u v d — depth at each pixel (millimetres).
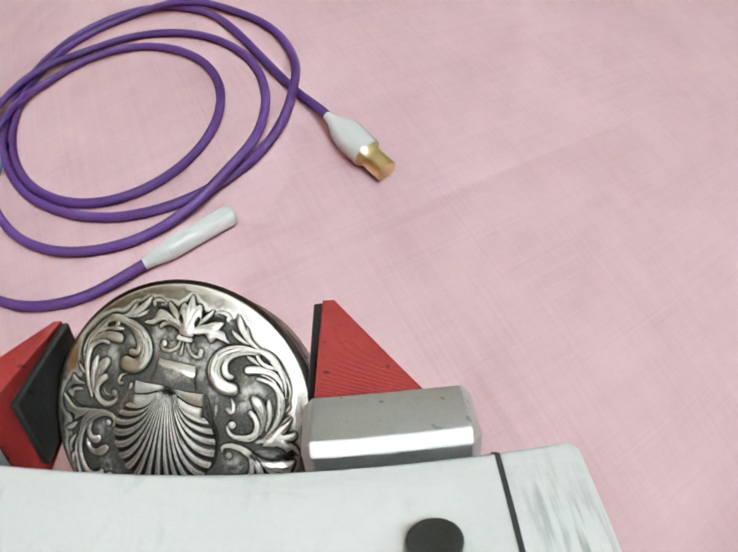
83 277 228
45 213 245
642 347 222
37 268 230
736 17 378
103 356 107
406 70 302
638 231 253
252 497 59
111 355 107
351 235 245
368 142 255
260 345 108
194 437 100
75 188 253
